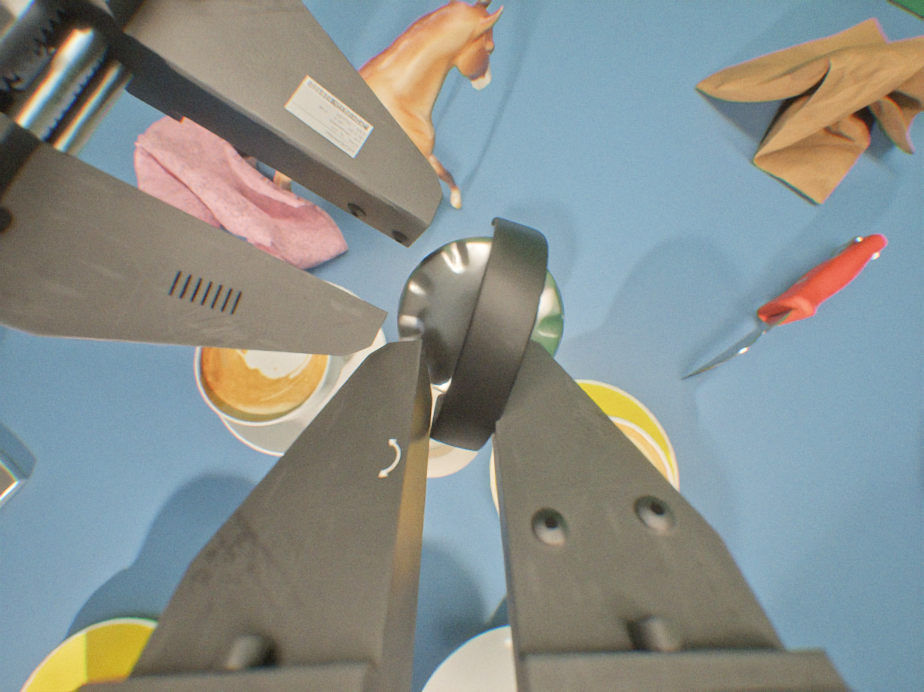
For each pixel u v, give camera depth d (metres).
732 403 0.300
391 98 0.217
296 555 0.056
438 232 0.331
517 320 0.068
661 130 0.349
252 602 0.051
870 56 0.258
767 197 0.334
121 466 0.295
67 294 0.066
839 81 0.263
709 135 0.347
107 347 0.314
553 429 0.072
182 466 0.295
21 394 0.307
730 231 0.328
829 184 0.326
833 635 0.267
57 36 0.077
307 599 0.051
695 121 0.350
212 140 0.338
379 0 0.381
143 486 0.292
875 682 0.261
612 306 0.316
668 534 0.055
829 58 0.256
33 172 0.064
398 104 0.220
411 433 0.075
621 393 0.282
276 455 0.295
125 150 0.350
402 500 0.062
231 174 0.310
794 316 0.277
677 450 0.293
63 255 0.066
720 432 0.295
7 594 0.278
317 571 0.053
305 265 0.309
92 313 0.067
